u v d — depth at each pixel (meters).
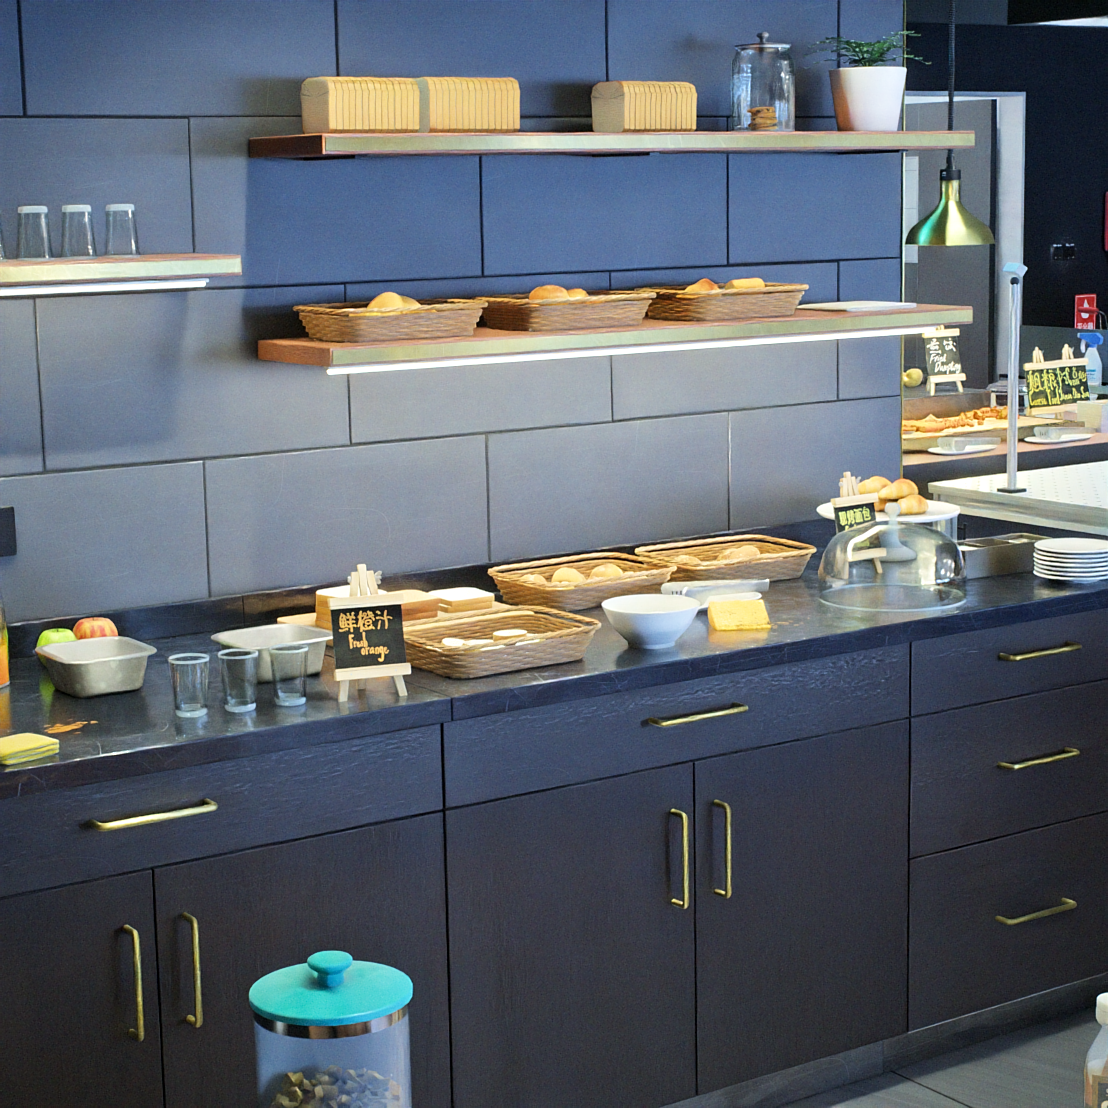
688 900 3.802
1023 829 4.302
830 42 4.612
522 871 3.647
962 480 6.513
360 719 3.402
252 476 4.084
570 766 3.675
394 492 4.257
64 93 3.794
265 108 4.006
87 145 3.829
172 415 3.980
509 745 3.601
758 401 4.728
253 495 4.090
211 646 3.916
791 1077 4.136
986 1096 4.152
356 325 3.900
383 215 4.168
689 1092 3.910
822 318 4.431
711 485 4.687
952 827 4.193
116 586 3.961
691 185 4.558
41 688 3.609
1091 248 11.505
